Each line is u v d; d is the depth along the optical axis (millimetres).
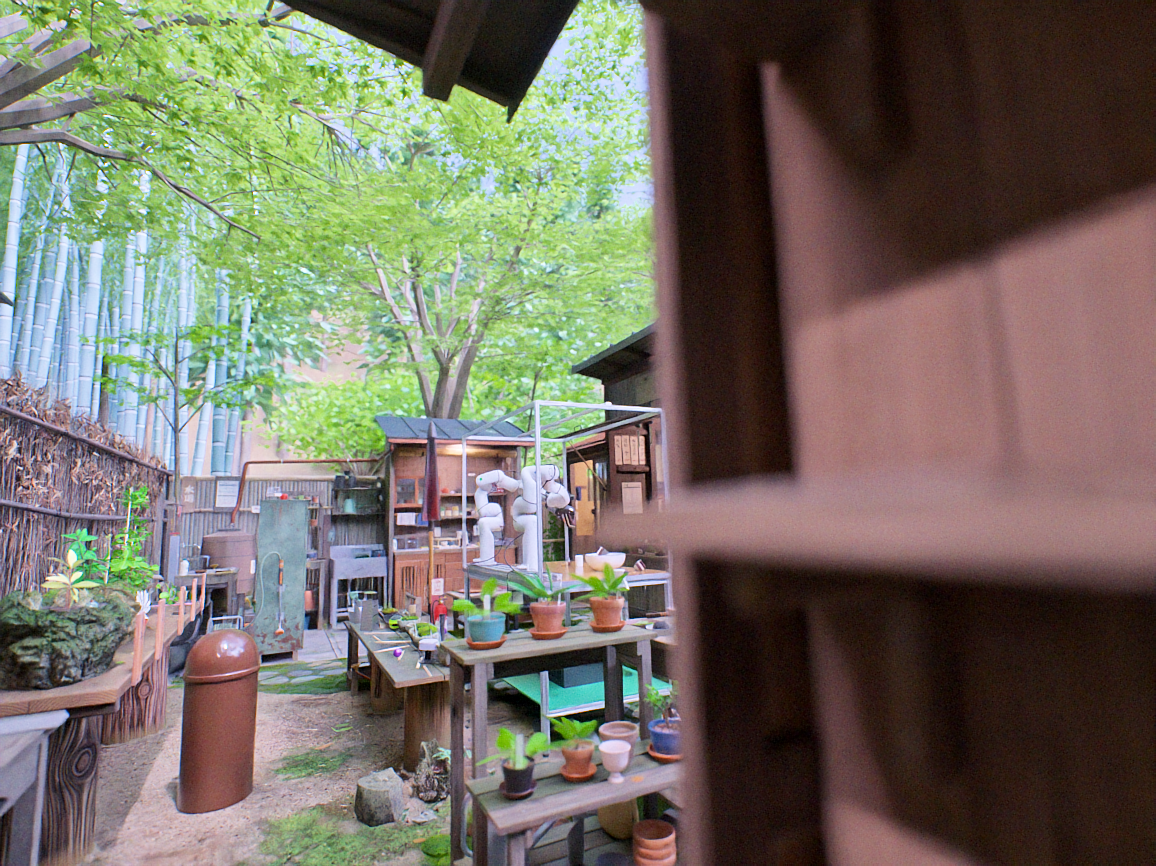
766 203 483
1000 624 310
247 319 8718
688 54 454
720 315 431
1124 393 268
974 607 322
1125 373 268
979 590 320
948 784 331
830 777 400
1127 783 262
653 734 1743
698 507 269
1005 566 156
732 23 421
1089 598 277
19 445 4366
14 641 1879
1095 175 281
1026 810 297
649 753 1787
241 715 2603
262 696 4184
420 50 1289
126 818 2459
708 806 369
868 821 374
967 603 325
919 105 361
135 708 3377
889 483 200
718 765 376
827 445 412
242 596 5441
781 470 449
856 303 396
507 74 1375
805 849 409
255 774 2857
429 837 2242
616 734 1677
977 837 317
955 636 331
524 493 3409
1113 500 135
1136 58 269
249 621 6313
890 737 363
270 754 3096
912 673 321
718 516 254
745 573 281
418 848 2166
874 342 383
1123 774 264
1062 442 289
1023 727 299
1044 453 295
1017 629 303
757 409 447
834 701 400
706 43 465
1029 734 297
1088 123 284
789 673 424
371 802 2351
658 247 429
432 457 6325
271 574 5258
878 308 381
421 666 2803
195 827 2366
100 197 4504
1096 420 277
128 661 2245
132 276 8556
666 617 2511
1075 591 282
